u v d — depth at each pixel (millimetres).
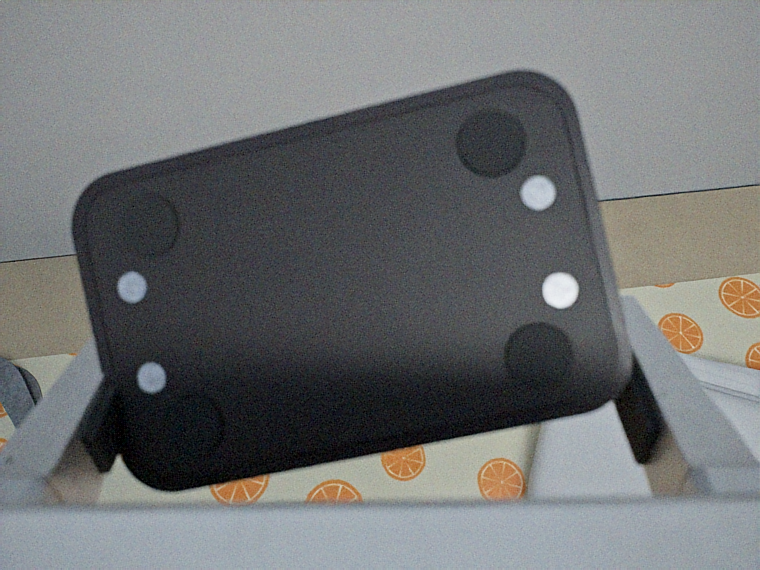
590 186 88
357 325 92
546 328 88
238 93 366
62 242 466
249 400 94
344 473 395
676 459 82
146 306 95
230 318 94
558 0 341
